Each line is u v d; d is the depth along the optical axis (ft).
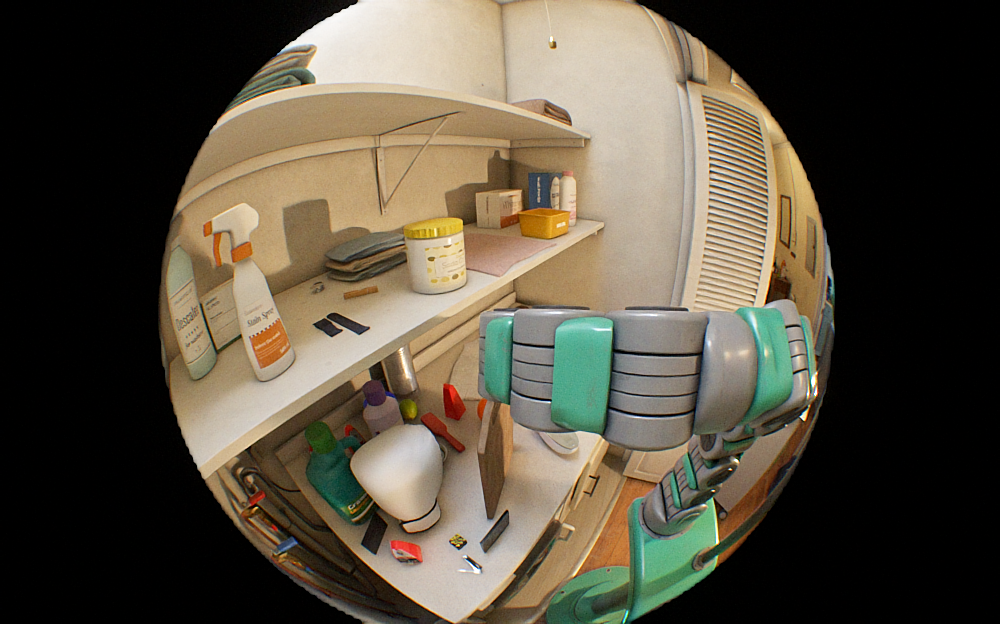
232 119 0.502
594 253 4.207
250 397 0.917
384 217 2.807
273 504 1.957
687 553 1.261
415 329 1.462
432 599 1.193
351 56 1.730
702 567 0.969
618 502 4.394
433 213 3.356
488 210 3.460
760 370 0.445
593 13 2.292
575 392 0.607
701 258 2.946
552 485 2.160
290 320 1.565
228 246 1.515
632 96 2.883
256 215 0.885
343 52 1.624
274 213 1.821
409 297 1.783
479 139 3.544
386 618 1.400
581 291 4.569
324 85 0.828
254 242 1.729
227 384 0.961
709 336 0.496
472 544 1.687
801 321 0.505
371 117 1.586
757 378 0.453
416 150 2.877
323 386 1.063
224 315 1.228
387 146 2.520
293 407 0.943
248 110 0.557
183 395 0.755
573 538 3.861
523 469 2.335
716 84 4.085
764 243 2.384
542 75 3.386
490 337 0.869
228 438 0.676
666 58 2.221
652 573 1.221
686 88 2.304
